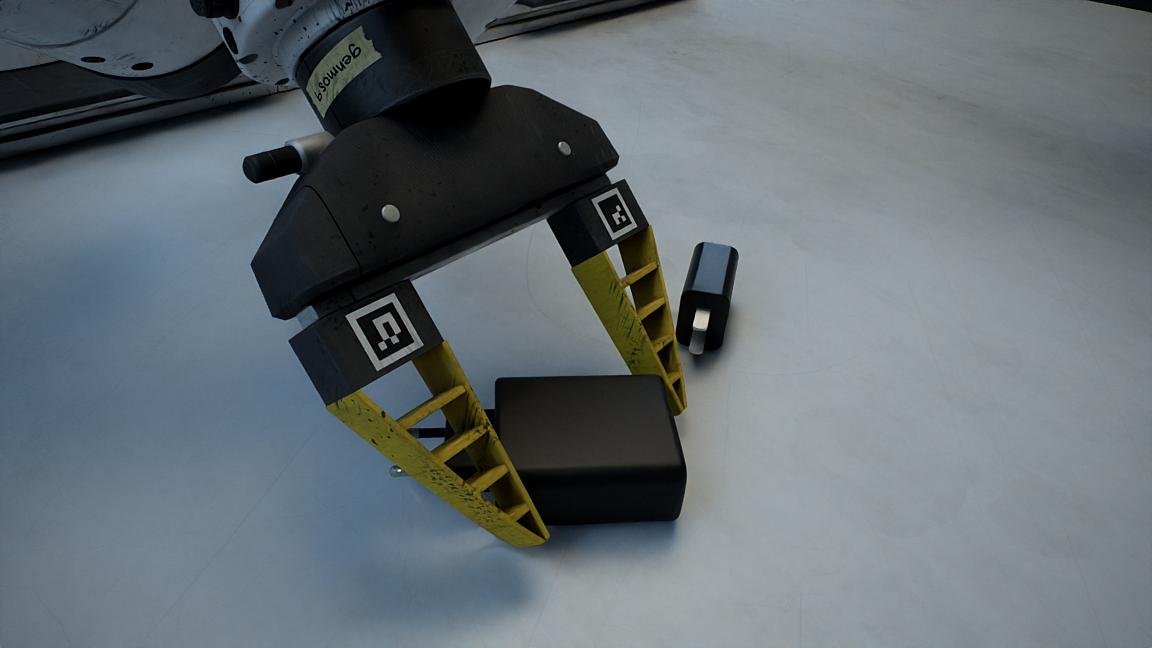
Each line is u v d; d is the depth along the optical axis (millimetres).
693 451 303
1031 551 271
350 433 303
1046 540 275
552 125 286
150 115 534
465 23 313
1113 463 308
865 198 493
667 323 313
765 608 247
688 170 516
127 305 365
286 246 207
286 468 286
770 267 419
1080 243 457
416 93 237
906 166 537
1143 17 930
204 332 350
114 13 277
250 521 266
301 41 237
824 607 249
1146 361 365
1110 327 387
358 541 261
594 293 305
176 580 246
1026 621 248
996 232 464
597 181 312
